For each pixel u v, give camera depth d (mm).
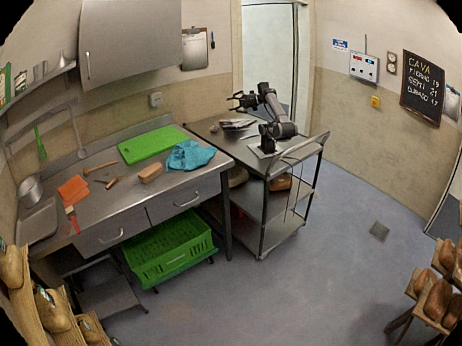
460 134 1051
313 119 2727
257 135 1453
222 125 1463
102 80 882
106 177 1043
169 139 1311
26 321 183
